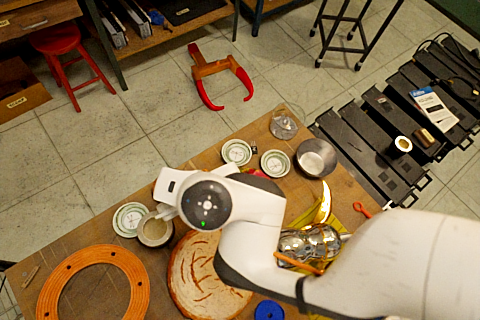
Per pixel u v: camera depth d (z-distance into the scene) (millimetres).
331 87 2187
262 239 411
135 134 1797
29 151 1660
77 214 1543
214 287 623
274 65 2210
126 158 1719
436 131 1514
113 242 726
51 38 1479
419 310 244
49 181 1600
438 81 1613
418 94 1577
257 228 409
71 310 651
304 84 2165
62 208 1546
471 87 1692
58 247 704
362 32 2207
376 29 2565
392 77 1632
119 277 693
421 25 2678
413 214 275
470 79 1712
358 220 839
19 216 1501
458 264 224
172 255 676
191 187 369
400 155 1323
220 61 2060
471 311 214
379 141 1421
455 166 2012
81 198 1582
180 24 1875
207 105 1951
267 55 2248
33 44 1444
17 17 1187
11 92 1808
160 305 678
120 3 1726
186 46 2178
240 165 841
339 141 1389
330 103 2116
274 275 378
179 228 762
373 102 1530
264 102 2040
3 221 1480
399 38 2552
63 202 1560
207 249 658
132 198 781
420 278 238
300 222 811
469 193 1929
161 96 1948
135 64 2039
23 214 1507
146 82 1983
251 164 873
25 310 640
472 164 2040
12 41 1881
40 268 679
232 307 629
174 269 650
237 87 2068
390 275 256
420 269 239
